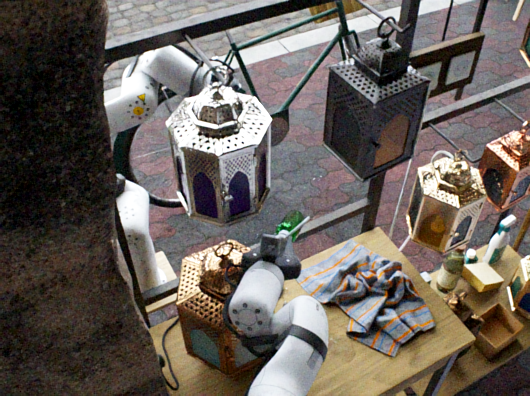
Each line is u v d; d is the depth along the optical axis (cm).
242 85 373.1
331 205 299.2
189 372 149.0
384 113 112.6
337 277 167.5
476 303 221.9
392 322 154.8
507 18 440.2
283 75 381.3
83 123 47.1
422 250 278.6
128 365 74.4
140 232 143.0
